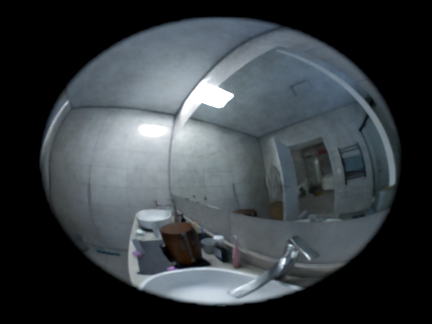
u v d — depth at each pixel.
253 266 0.200
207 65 0.735
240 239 0.324
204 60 0.647
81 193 0.515
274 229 0.235
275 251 0.195
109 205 0.762
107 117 0.946
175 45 0.324
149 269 0.118
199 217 0.612
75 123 0.497
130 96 0.953
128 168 1.086
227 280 0.104
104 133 0.919
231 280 0.101
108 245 0.394
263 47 0.234
